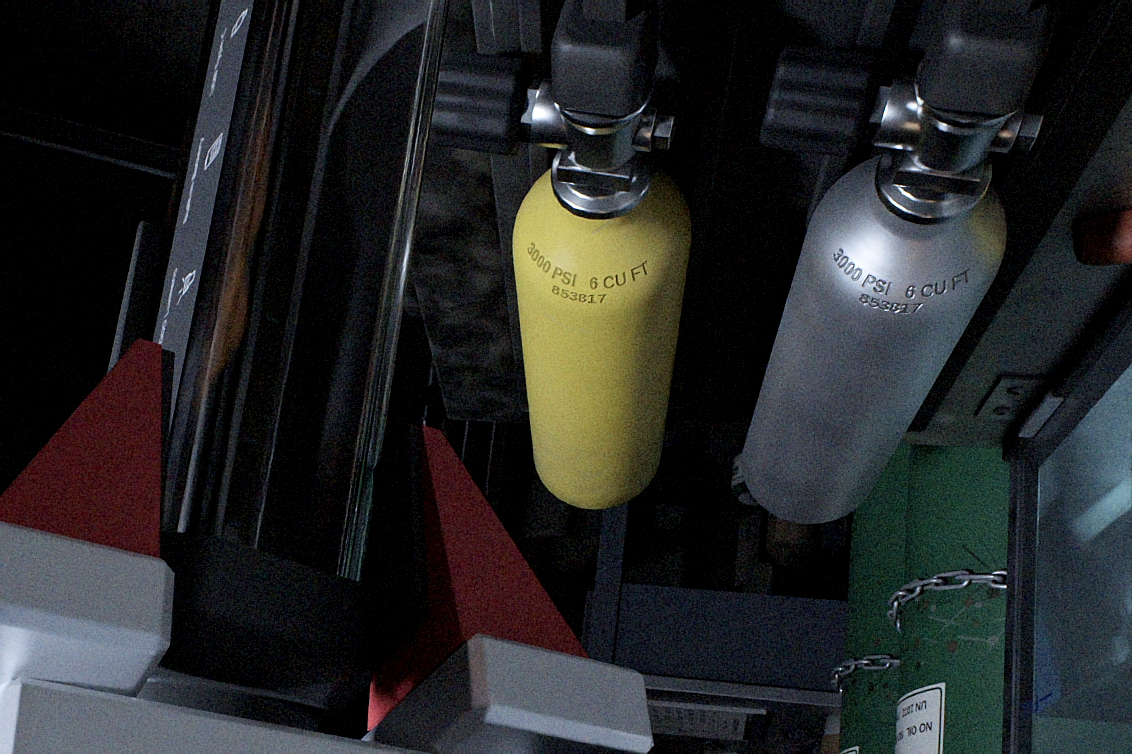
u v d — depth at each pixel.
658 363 0.599
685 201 0.532
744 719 1.776
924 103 0.424
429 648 0.155
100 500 0.134
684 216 0.525
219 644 0.158
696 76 0.495
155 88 1.909
